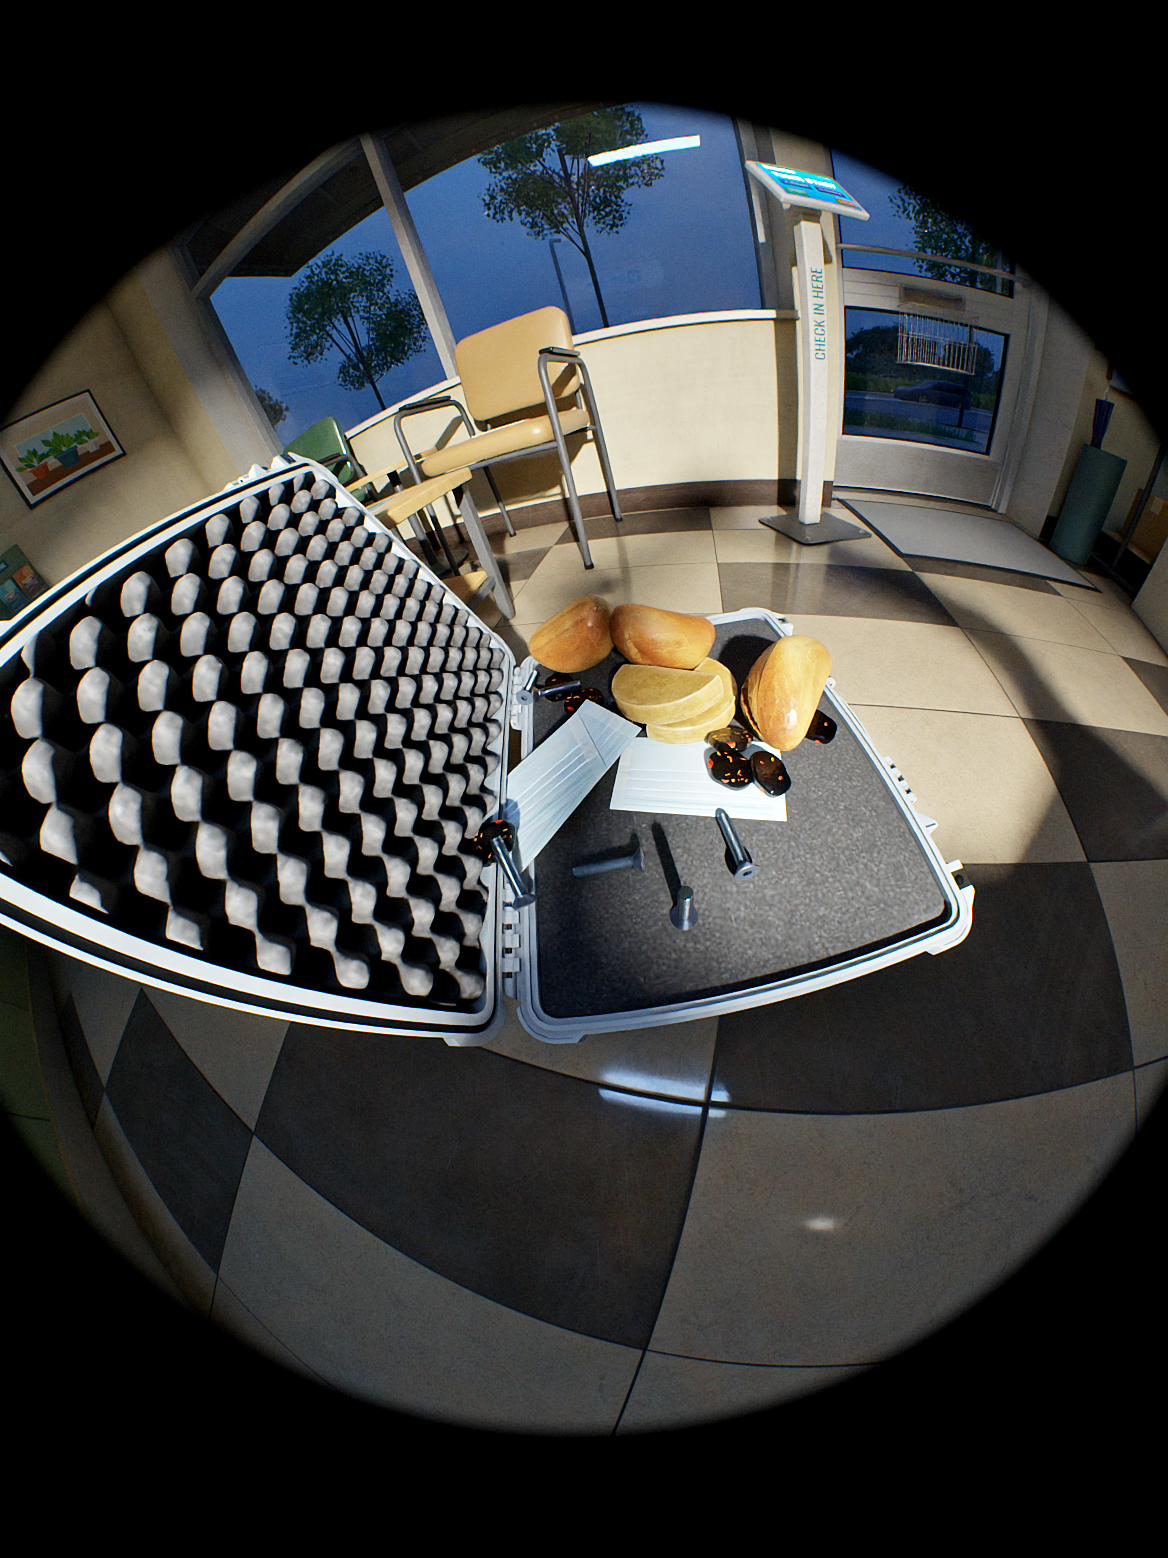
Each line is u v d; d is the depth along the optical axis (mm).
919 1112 226
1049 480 678
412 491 666
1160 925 174
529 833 360
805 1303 134
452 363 1169
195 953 139
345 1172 296
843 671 627
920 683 564
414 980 218
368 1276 201
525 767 415
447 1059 387
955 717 500
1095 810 313
